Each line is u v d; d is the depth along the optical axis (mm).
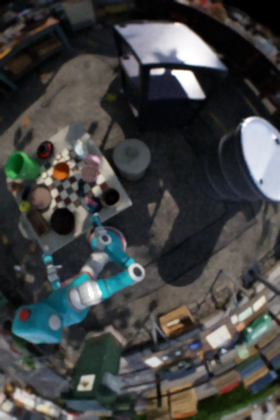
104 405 935
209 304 1818
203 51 276
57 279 886
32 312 388
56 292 561
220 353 1081
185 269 1722
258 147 584
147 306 1906
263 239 1484
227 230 1540
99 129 1421
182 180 1476
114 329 2021
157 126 1182
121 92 1250
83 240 1771
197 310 1852
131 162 1100
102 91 1263
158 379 1431
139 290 1856
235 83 890
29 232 1349
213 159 1007
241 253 1581
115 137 1432
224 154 828
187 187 1488
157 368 1243
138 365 2124
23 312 384
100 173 869
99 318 2044
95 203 800
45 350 1818
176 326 1904
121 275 620
